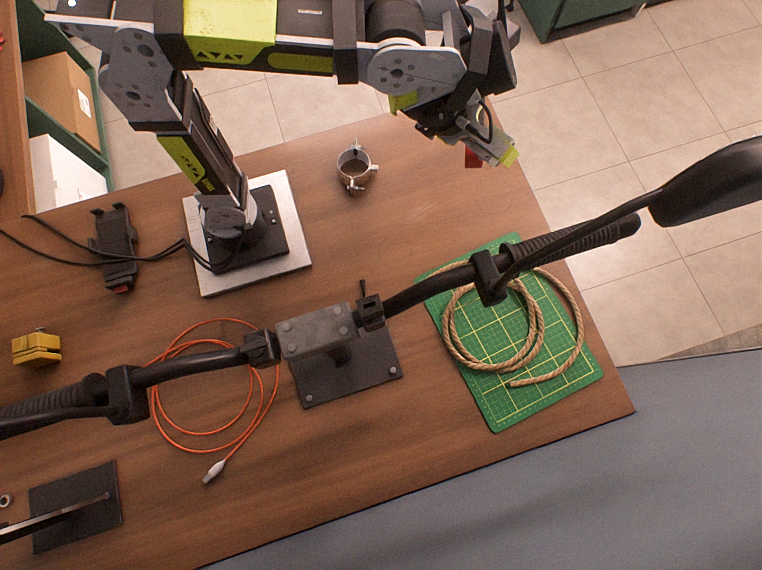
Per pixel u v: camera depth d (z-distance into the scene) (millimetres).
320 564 477
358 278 760
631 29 1899
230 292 757
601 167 1709
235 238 692
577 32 1899
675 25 1902
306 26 345
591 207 1661
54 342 722
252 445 685
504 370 699
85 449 687
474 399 699
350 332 464
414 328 734
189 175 518
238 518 656
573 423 686
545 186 1689
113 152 1764
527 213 791
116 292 740
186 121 436
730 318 1531
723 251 1602
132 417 397
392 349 718
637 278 1578
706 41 1874
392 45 343
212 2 334
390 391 705
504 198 800
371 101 1814
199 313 747
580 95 1806
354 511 656
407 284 756
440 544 417
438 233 782
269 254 743
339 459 677
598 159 1719
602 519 352
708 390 681
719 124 1756
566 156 1725
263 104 1818
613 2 1752
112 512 655
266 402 703
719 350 1500
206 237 754
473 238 778
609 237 444
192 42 327
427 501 587
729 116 1766
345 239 782
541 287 747
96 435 693
